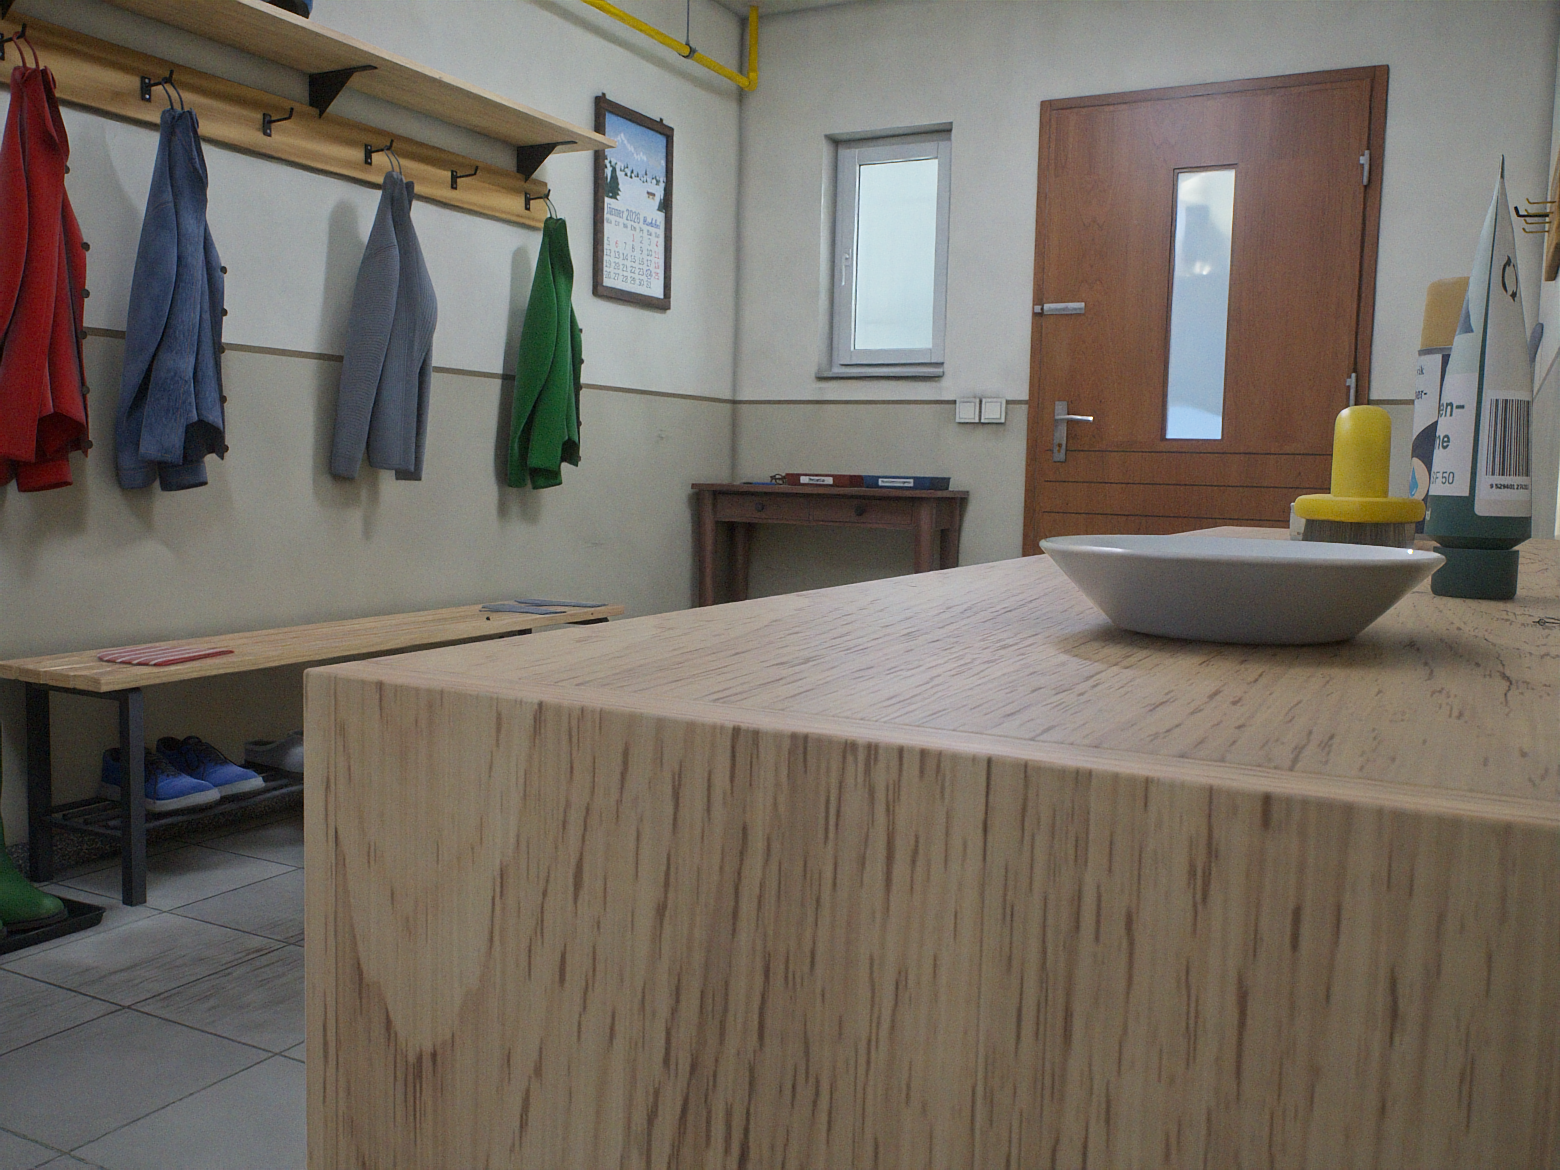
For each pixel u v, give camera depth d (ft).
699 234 16.042
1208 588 1.124
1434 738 0.769
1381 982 0.614
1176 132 14.255
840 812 0.736
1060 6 14.816
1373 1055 0.618
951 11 15.390
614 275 14.491
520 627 11.651
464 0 12.234
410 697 0.874
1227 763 0.691
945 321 16.006
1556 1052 0.583
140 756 8.434
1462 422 1.698
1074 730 0.766
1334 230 13.608
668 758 0.785
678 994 0.793
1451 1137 0.605
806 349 16.511
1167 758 0.696
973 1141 0.712
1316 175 13.653
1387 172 13.429
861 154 16.357
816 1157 0.757
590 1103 0.828
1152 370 14.528
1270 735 0.765
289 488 10.797
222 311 9.374
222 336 10.141
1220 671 1.014
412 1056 0.894
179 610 9.955
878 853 0.727
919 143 16.011
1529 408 1.694
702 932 0.782
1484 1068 0.597
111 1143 5.555
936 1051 0.718
